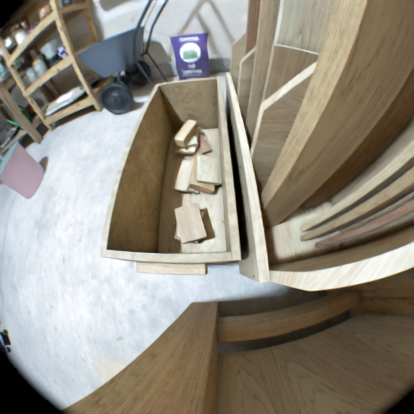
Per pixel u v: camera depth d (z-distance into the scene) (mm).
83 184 630
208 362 110
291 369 135
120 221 287
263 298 437
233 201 275
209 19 745
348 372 74
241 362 185
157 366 90
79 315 340
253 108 422
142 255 227
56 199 583
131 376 61
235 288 455
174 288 449
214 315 293
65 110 803
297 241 479
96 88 884
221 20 759
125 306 400
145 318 388
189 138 617
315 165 194
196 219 457
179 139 574
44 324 244
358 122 121
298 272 129
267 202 309
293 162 188
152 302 420
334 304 268
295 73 248
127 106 859
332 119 122
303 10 138
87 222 539
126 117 874
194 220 455
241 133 356
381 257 70
